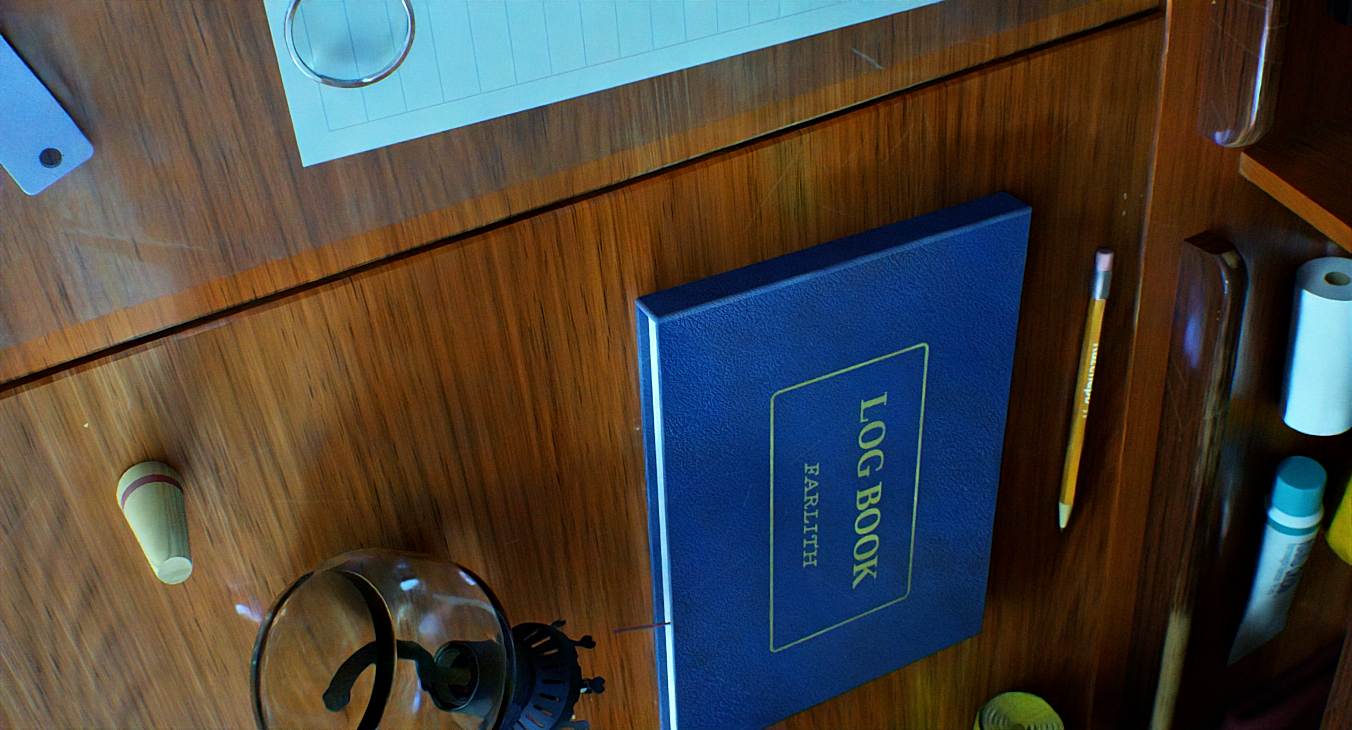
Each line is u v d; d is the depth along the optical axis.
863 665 0.582
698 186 0.441
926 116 0.474
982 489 0.563
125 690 0.429
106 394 0.379
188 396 0.391
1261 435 0.679
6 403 0.366
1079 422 0.591
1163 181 0.550
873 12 0.441
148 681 0.431
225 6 0.344
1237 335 0.574
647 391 0.470
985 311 0.511
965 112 0.481
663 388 0.453
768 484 0.500
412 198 0.395
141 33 0.337
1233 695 0.805
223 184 0.366
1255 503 0.709
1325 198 0.527
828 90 0.448
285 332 0.396
